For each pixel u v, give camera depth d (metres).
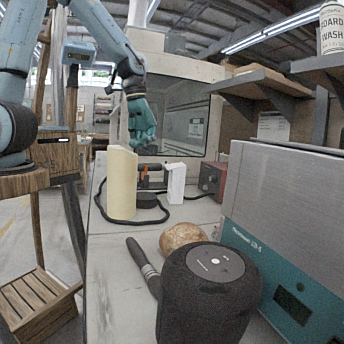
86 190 3.295
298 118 0.694
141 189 0.747
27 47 0.339
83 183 3.021
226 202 0.299
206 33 4.316
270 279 0.202
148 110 0.540
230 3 2.318
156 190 0.761
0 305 0.625
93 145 6.016
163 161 0.952
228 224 0.291
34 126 0.414
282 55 4.569
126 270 0.310
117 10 3.447
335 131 0.544
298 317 0.154
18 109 0.361
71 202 0.703
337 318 0.114
